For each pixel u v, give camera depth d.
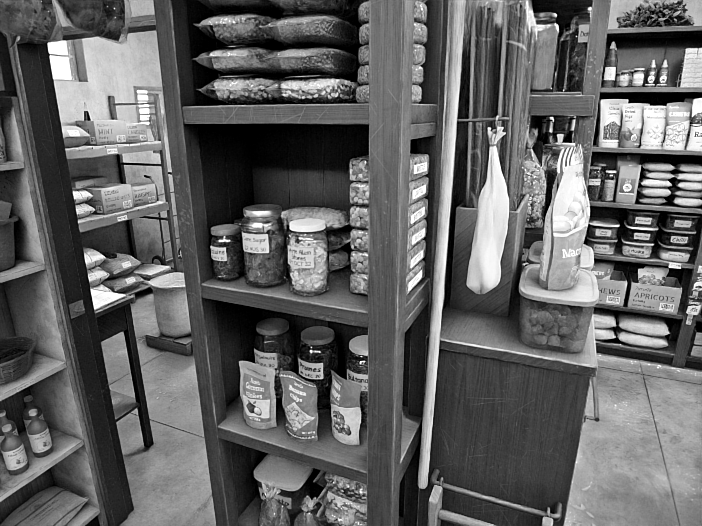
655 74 3.119
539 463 1.091
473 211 1.165
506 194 1.029
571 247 1.006
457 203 1.278
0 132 1.635
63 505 2.061
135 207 4.792
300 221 0.995
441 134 1.033
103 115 4.982
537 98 1.318
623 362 3.639
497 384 1.077
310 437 1.130
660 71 3.104
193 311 1.102
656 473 2.508
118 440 2.164
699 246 3.273
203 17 1.022
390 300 0.887
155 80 5.551
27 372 1.837
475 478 1.172
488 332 1.126
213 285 1.062
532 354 1.022
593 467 2.562
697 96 3.277
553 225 0.985
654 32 3.043
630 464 2.578
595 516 2.246
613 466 2.566
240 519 1.380
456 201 1.263
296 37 0.879
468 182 1.151
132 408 2.599
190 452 2.699
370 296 0.901
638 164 3.437
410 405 1.227
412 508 1.323
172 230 5.174
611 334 3.717
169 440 2.798
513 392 1.067
